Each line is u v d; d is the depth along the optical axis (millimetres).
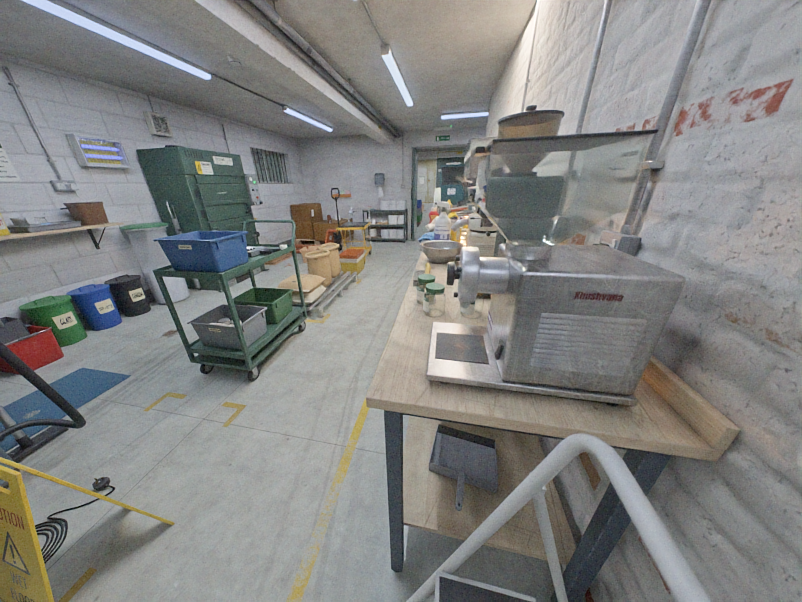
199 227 3081
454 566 536
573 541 774
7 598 782
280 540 981
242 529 1016
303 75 2083
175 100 3175
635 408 497
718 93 473
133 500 1121
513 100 2101
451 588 528
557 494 891
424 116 4248
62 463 1284
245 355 1653
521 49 1941
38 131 2187
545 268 441
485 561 912
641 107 664
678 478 505
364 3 1541
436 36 1952
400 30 1863
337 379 1792
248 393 1691
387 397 539
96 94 2547
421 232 7173
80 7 1545
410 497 894
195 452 1320
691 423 457
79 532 1020
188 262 1517
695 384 477
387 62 2198
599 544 613
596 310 434
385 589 855
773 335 372
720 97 469
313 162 6036
